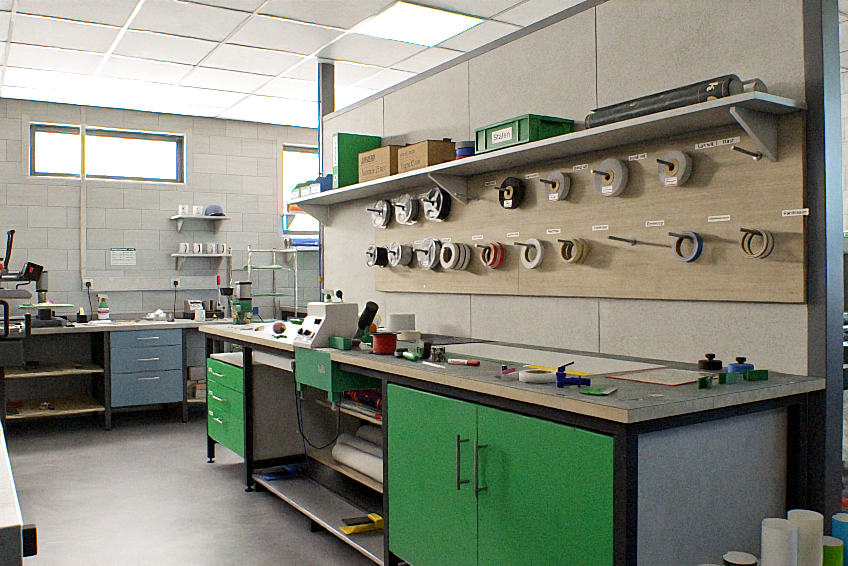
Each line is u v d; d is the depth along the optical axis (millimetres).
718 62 2438
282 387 4214
